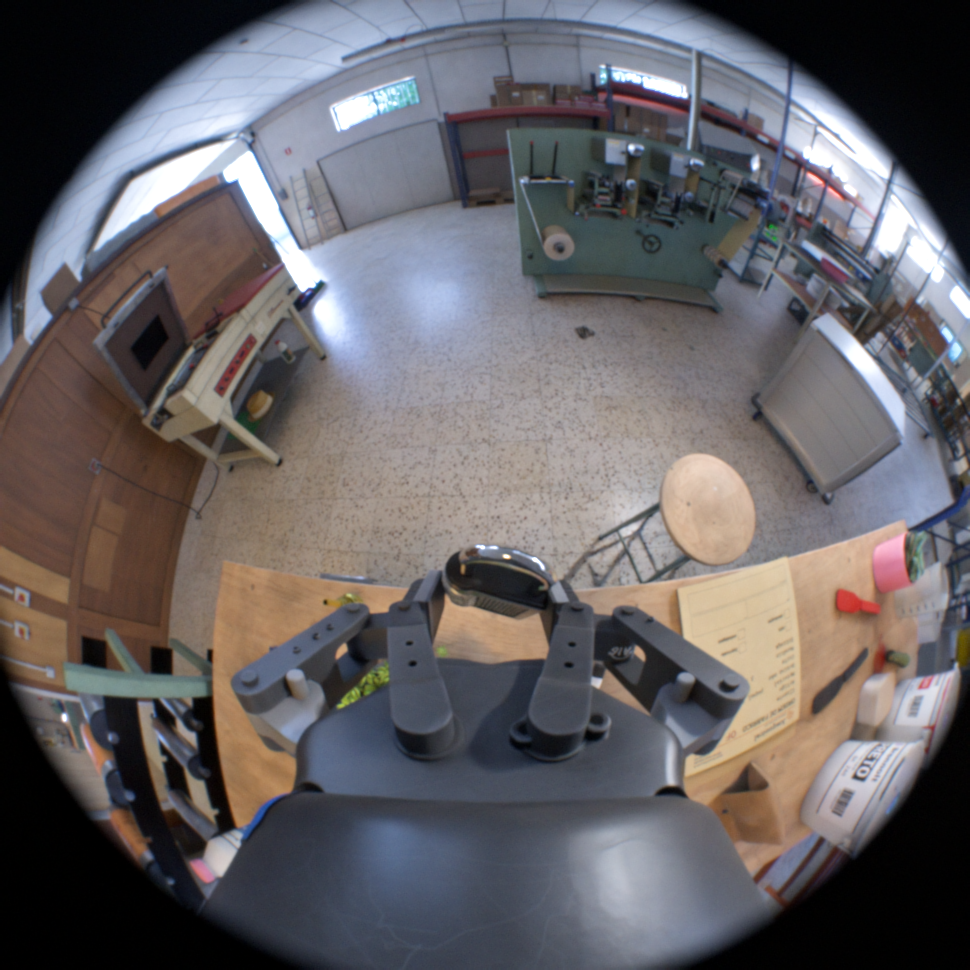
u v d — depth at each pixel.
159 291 0.706
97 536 0.738
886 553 0.202
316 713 0.052
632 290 1.948
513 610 0.133
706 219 1.131
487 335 1.934
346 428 1.737
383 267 2.907
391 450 1.606
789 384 1.021
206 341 1.225
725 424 1.404
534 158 1.185
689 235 1.505
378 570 1.321
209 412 1.055
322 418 1.819
